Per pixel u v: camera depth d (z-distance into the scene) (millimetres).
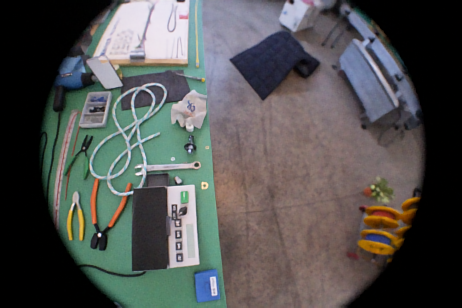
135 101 626
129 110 611
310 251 1293
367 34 1761
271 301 1100
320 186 1541
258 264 1191
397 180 1776
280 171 1523
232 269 1148
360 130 1951
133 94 637
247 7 2618
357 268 1294
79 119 558
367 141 1904
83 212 452
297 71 2137
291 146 1652
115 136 563
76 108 572
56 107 508
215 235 505
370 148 1870
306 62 1980
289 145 1652
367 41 1790
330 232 1385
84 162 508
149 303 397
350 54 2034
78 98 589
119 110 603
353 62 2008
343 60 2163
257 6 2704
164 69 719
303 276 1206
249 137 1601
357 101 2167
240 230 1265
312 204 1456
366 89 1878
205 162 589
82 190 475
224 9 2454
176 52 750
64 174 465
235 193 1368
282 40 2003
